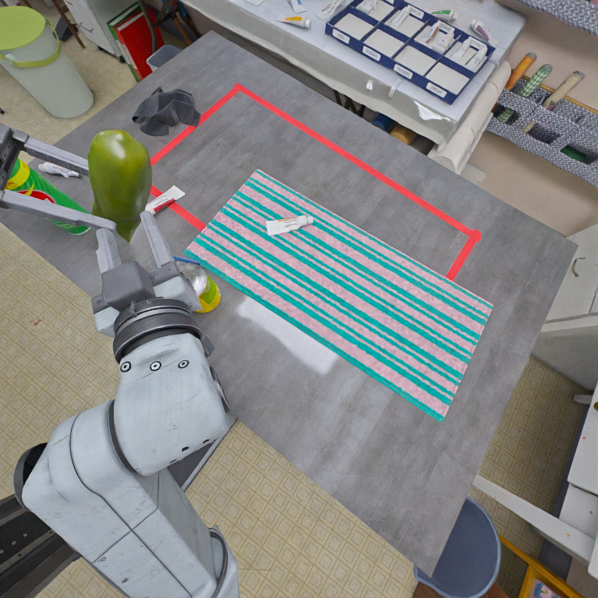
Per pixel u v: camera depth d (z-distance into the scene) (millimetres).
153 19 1459
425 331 535
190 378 171
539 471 1134
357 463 464
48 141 1494
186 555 199
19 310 1216
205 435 167
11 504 492
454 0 842
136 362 178
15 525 467
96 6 1434
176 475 853
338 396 494
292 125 679
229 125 668
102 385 1143
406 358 517
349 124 690
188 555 200
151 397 161
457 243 603
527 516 651
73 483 141
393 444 475
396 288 559
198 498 1043
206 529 259
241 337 516
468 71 723
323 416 483
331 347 516
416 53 753
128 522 167
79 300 1244
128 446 148
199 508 1033
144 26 1442
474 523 904
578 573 930
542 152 1056
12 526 463
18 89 1592
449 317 546
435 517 446
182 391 165
